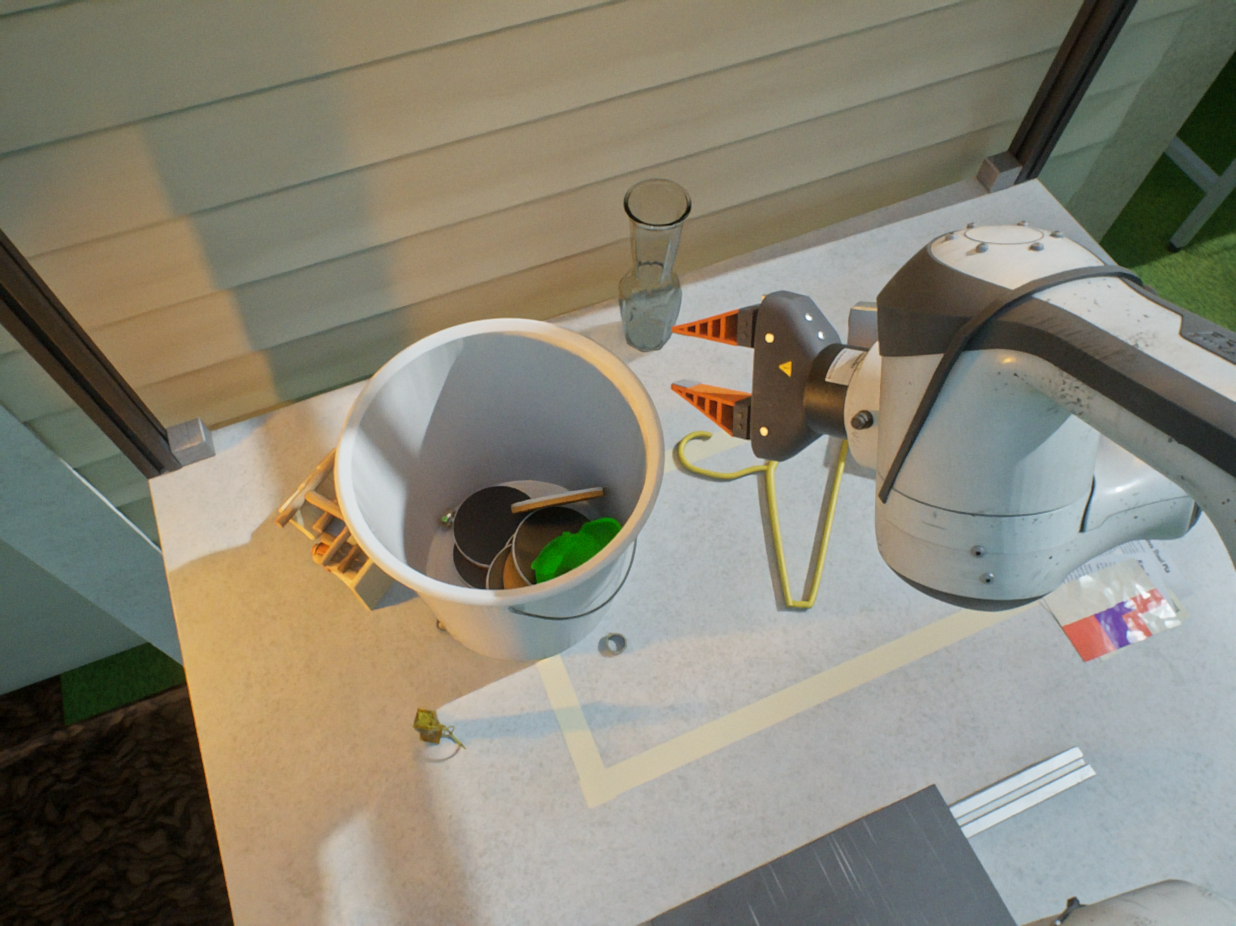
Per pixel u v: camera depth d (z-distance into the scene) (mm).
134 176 837
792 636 938
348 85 846
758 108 1074
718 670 920
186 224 906
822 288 1172
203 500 1021
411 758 878
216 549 990
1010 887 819
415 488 912
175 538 997
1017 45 1158
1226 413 275
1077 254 365
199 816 1676
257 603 959
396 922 807
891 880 790
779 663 924
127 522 1268
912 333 379
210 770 873
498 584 918
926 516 407
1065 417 370
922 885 788
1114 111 1373
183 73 773
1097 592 958
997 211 1239
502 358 848
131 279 932
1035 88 1249
